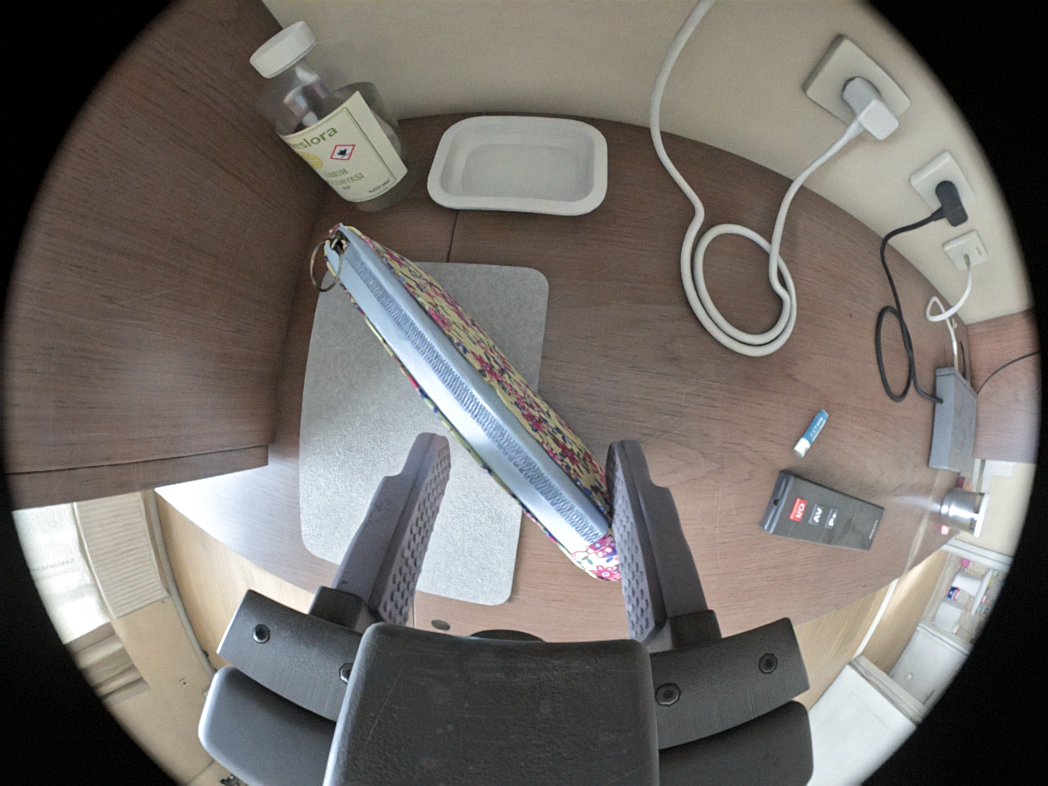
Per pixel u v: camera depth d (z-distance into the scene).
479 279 0.216
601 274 0.213
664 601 0.062
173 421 0.120
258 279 0.183
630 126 0.215
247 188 0.143
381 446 0.216
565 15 0.112
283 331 0.224
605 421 0.210
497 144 0.218
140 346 0.090
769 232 0.205
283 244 0.200
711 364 0.206
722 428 0.204
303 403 0.222
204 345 0.143
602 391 0.211
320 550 0.218
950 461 0.127
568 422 0.211
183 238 0.105
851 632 0.785
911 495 0.176
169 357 0.114
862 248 0.194
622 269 0.212
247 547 0.227
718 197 0.209
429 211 0.223
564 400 0.212
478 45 0.146
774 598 0.193
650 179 0.213
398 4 0.095
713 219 0.209
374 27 0.113
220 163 0.110
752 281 0.205
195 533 1.059
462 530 0.211
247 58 0.074
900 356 0.187
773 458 0.200
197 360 0.139
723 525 0.201
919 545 0.165
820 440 0.196
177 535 1.076
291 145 0.129
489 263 0.218
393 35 0.126
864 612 0.785
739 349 0.199
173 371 0.119
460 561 0.210
